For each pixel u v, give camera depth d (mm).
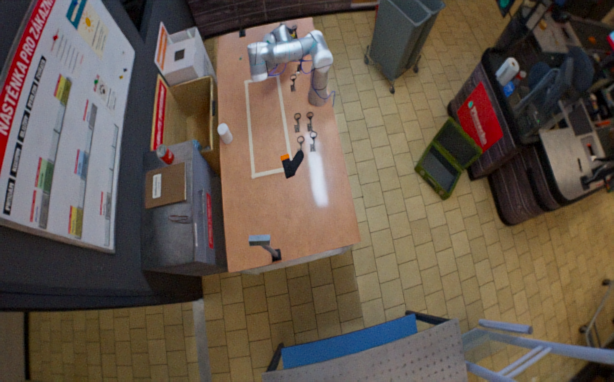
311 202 1572
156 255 1328
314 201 1573
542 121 2033
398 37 2191
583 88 1928
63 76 815
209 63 2378
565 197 1569
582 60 1874
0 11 482
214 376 1961
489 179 2445
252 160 1647
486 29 3165
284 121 1728
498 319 2076
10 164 550
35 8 631
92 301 875
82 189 911
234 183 1603
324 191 1592
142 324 2057
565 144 1713
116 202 1148
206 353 2011
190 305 2128
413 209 2392
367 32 3027
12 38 548
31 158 643
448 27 3121
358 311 2136
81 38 923
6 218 520
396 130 2630
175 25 2187
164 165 1482
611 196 2436
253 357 2019
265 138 1691
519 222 2273
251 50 1303
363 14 3124
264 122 1725
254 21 2920
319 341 1857
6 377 1483
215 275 2210
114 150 1179
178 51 2041
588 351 891
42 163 694
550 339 1980
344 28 3039
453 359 1288
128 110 1358
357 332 1876
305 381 1272
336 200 1576
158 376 1931
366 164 2518
